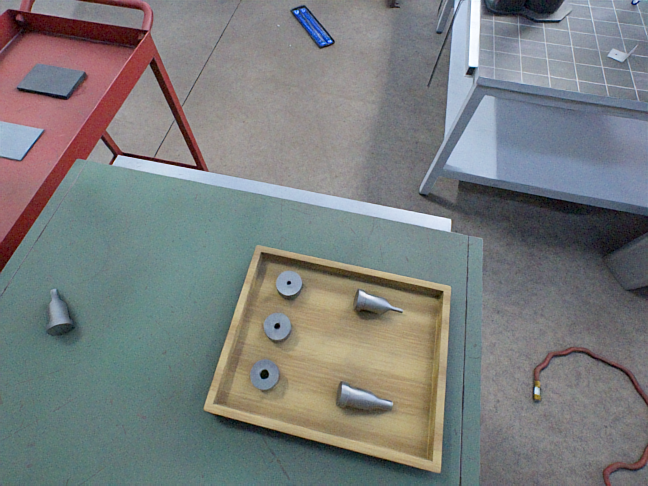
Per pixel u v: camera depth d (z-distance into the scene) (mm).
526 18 1218
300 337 490
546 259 1581
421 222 627
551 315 1466
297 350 482
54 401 461
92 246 563
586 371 1367
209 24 2349
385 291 520
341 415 446
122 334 500
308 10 2402
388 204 1708
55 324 474
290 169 1801
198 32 2310
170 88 1120
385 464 431
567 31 1186
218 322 509
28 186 795
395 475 426
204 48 2235
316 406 451
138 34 977
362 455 435
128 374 476
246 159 1829
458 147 1573
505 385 1343
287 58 2191
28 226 716
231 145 1872
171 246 563
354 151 1855
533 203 1715
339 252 559
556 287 1521
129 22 2359
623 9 1243
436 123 1948
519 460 1234
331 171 1796
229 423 450
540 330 1438
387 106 2005
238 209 594
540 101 1122
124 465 429
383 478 424
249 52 2217
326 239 570
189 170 678
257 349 483
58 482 421
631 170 1519
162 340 497
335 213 591
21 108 905
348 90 2062
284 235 573
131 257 554
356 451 412
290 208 596
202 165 1478
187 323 508
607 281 1535
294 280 505
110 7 2436
